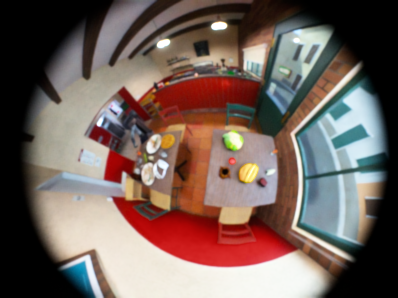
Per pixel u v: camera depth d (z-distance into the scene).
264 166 0.616
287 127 0.491
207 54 1.026
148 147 0.931
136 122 1.045
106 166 0.813
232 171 0.670
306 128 0.220
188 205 1.306
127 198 0.650
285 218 0.290
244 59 0.680
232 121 1.721
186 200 1.346
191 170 1.520
